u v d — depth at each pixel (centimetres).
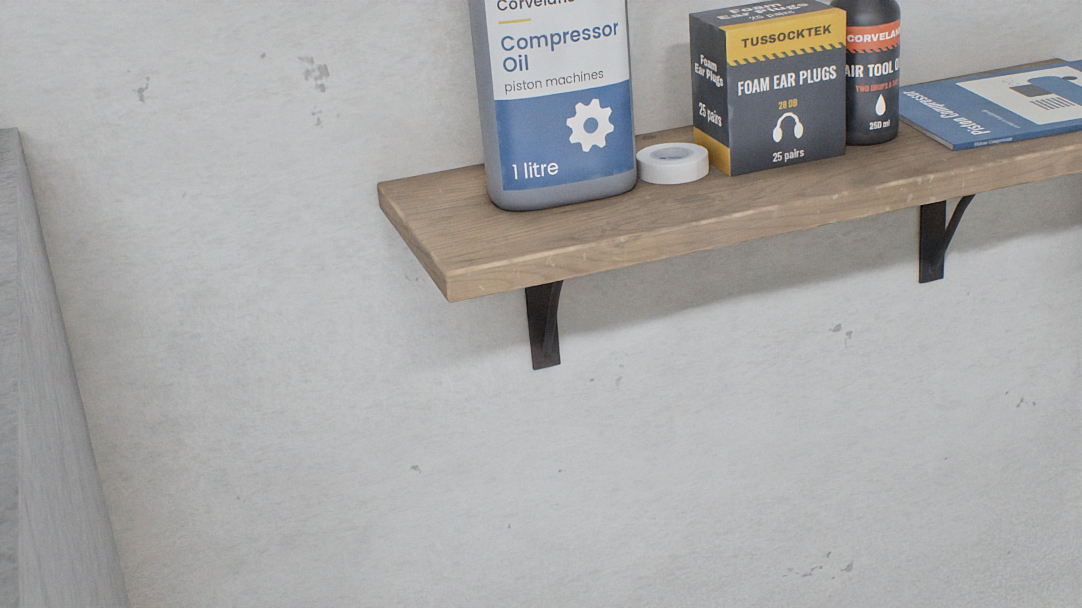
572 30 95.7
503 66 95.8
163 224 105.0
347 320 112.2
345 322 112.3
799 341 126.4
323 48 104.0
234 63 102.4
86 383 107.5
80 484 86.7
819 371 128.3
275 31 102.5
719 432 127.2
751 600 135.3
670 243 95.7
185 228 105.6
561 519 125.3
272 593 118.9
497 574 125.2
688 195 100.5
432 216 100.9
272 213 107.3
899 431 133.6
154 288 106.5
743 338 124.5
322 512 117.6
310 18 103.0
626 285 118.9
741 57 100.0
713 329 123.2
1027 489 141.3
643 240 95.0
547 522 124.9
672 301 120.9
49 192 101.6
